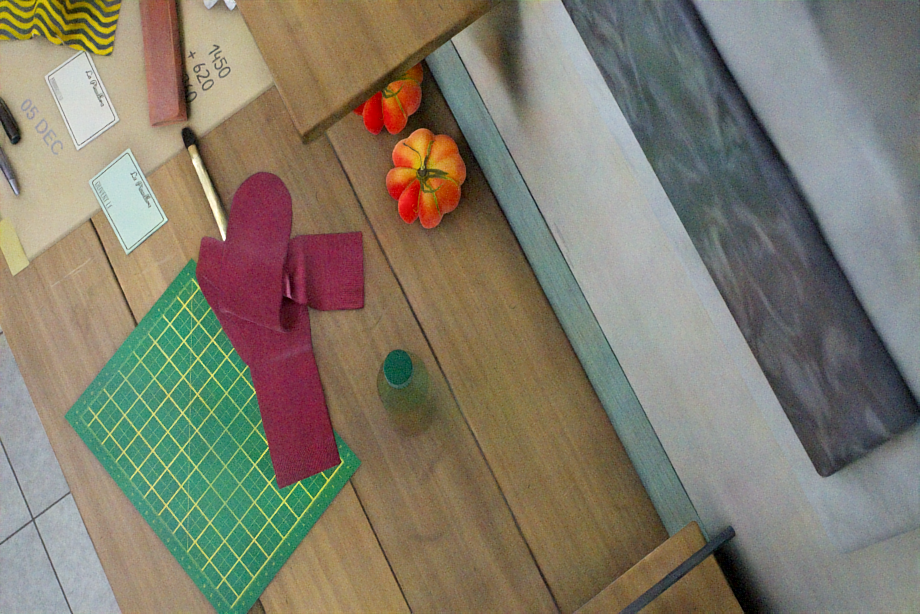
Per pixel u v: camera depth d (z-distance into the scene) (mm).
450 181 1512
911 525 474
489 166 1508
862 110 368
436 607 1470
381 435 1510
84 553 2403
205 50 1609
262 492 1500
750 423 947
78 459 1520
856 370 432
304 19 1028
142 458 1513
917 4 373
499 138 1369
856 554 847
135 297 1554
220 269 1535
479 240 1548
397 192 1521
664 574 1171
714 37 438
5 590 2397
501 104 1286
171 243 1565
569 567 1472
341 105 1014
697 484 1218
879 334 418
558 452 1497
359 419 1514
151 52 1594
